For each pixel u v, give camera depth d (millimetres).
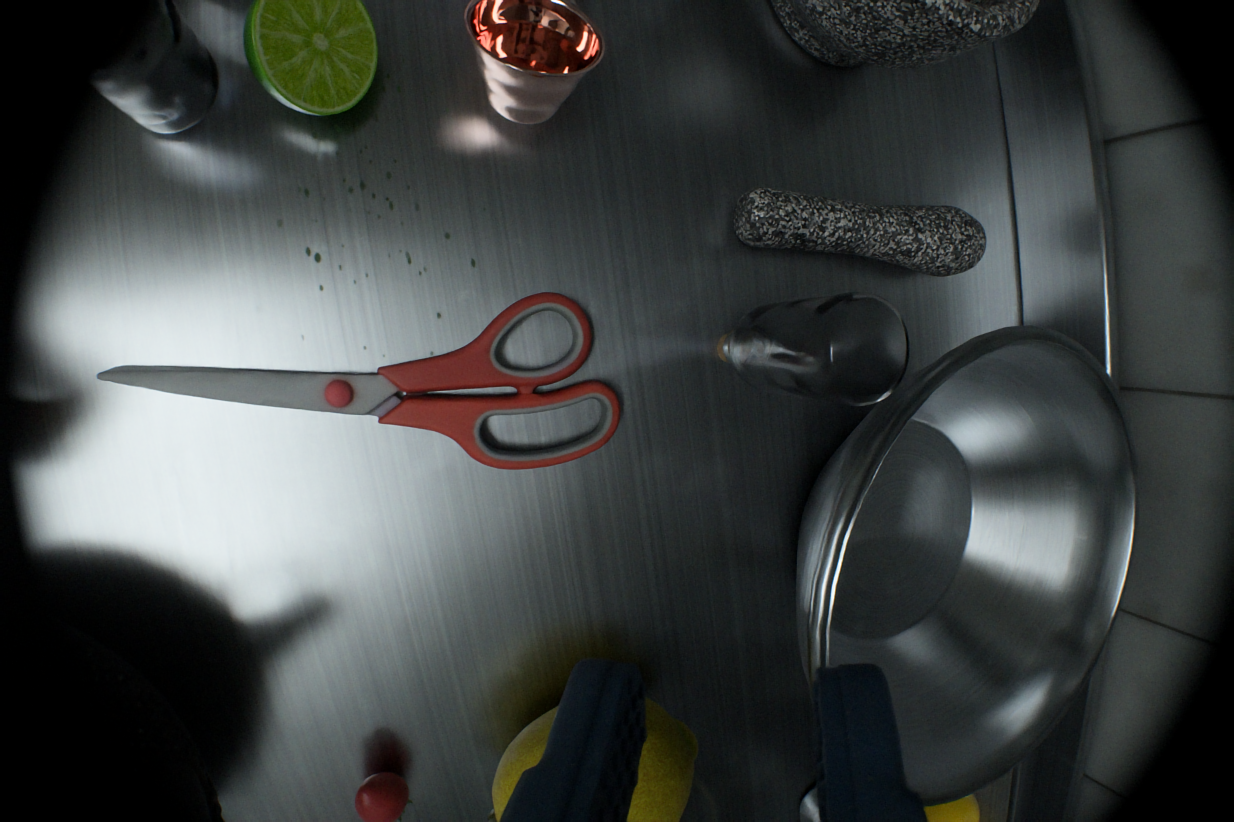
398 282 227
